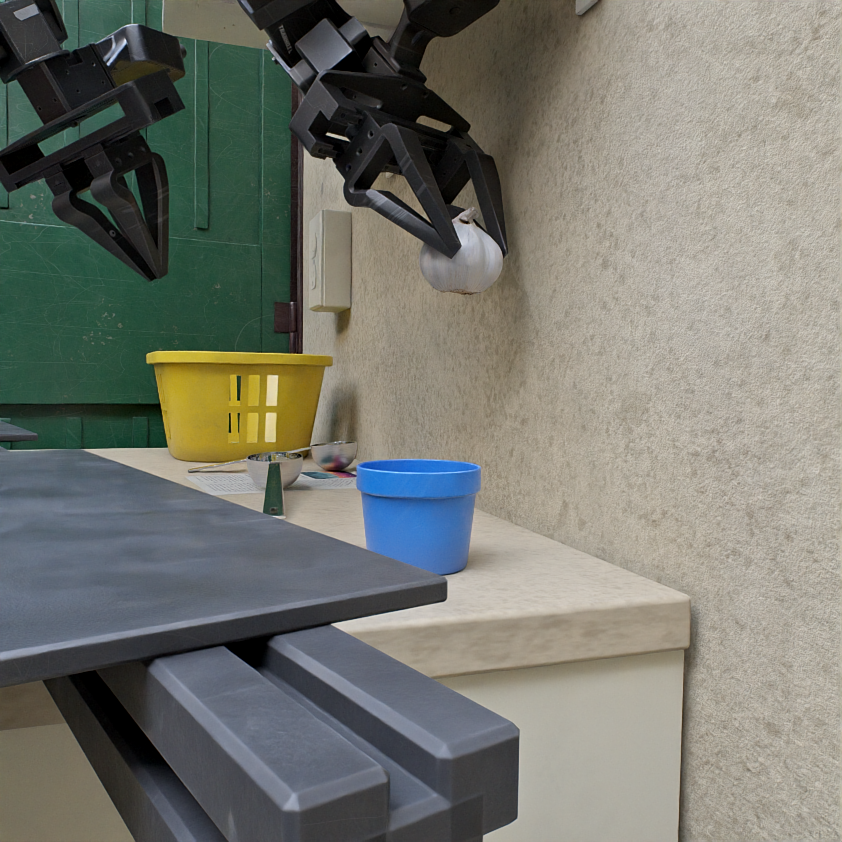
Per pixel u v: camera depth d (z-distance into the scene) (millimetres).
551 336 474
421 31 481
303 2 500
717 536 336
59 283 1133
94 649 137
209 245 1234
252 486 663
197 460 846
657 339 375
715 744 338
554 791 330
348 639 156
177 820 134
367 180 469
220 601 160
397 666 142
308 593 167
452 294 632
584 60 437
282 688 148
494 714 122
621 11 403
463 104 609
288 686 149
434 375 673
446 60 644
